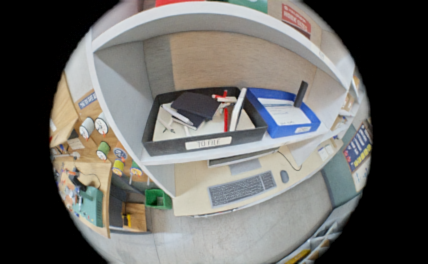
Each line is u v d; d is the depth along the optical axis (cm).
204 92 43.9
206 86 43.5
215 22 13.6
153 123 34.6
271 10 16.3
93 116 35.5
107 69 11.2
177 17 8.3
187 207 54.9
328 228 42.6
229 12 7.6
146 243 79.2
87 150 50.3
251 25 11.9
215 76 40.8
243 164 73.2
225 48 32.3
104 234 24.0
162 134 31.5
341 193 70.4
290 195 131.4
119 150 46.6
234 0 6.5
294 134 34.3
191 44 29.5
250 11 7.1
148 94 36.8
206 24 15.9
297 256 40.5
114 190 99.5
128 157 66.1
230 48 32.4
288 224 98.3
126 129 21.5
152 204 109.4
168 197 122.8
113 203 86.0
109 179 59.4
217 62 36.4
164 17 7.0
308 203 112.7
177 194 59.8
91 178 52.0
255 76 42.5
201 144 28.1
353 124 58.9
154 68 32.9
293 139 33.9
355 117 51.5
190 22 12.9
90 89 26.3
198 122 31.3
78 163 55.7
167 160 28.5
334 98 30.0
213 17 9.9
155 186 115.8
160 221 109.4
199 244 92.3
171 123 33.8
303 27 17.9
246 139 30.5
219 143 29.2
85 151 50.2
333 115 33.7
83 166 56.3
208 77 40.7
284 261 45.8
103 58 8.7
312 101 50.0
